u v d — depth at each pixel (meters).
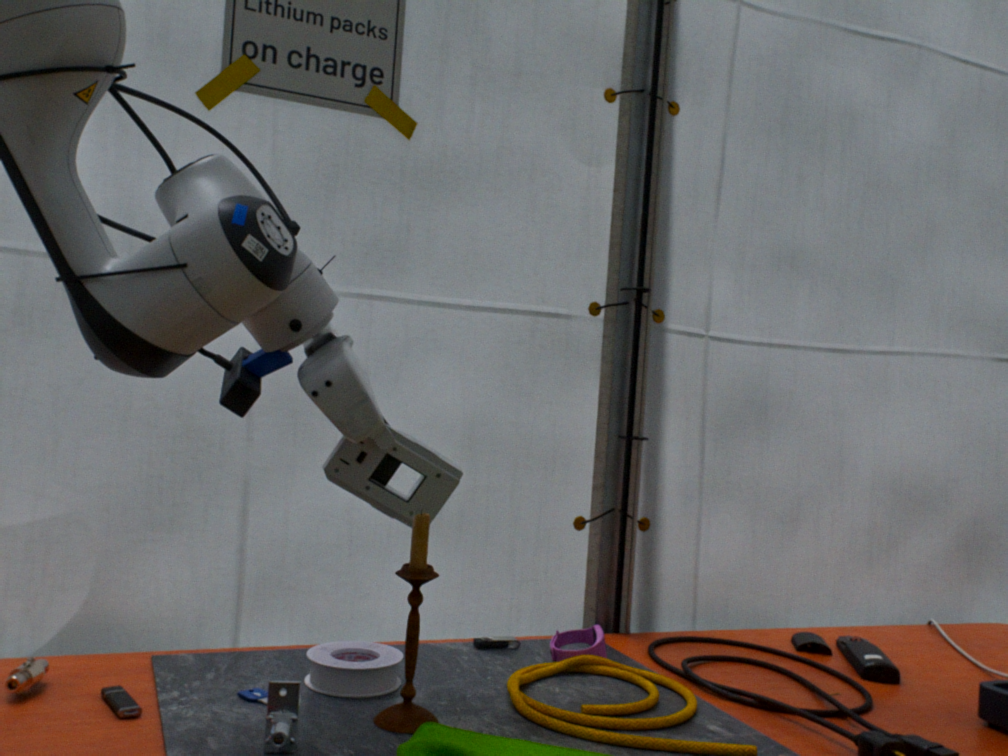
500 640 1.143
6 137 0.760
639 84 1.306
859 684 1.098
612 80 1.298
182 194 0.819
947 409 1.537
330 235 1.151
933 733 0.971
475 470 1.229
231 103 1.108
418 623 0.876
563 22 1.266
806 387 1.426
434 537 1.209
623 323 1.300
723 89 1.363
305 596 1.147
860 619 1.472
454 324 1.215
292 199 1.134
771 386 1.402
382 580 1.183
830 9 1.435
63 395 1.045
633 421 1.277
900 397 1.497
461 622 1.225
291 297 0.878
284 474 1.135
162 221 1.081
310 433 1.146
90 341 0.785
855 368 1.464
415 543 0.874
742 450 1.388
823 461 1.443
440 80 1.201
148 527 1.079
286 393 1.134
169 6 1.082
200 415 1.098
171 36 1.083
